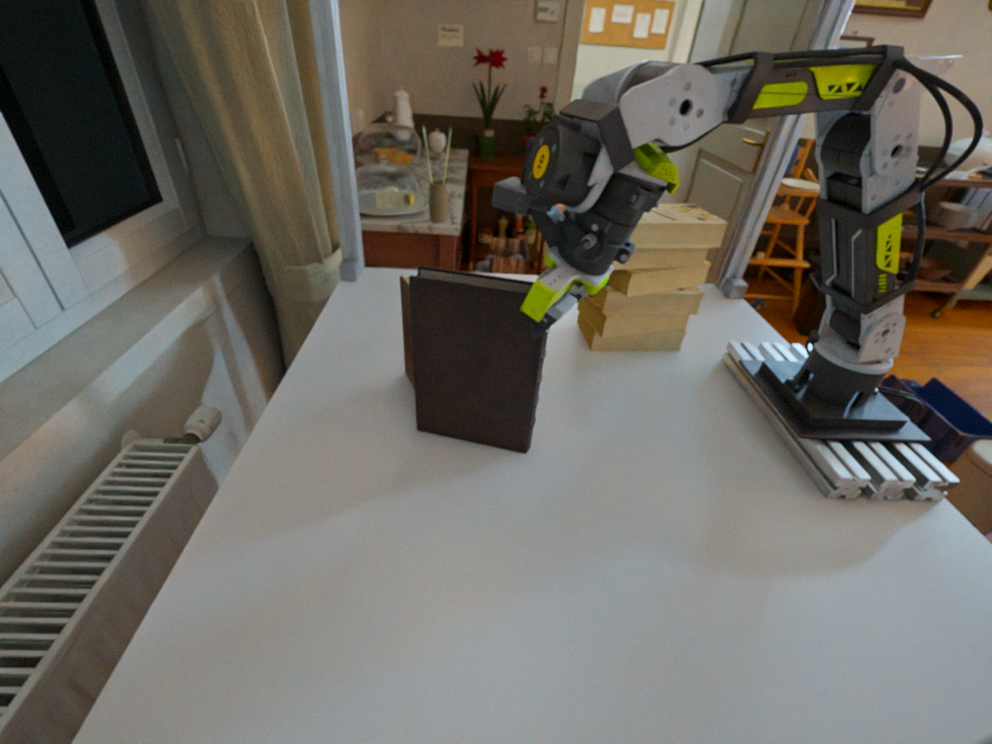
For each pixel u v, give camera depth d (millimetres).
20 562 597
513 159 2880
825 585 502
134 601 608
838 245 549
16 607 519
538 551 516
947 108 393
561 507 567
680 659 432
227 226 1189
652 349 874
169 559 674
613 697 404
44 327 749
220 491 557
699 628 457
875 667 437
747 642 449
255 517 530
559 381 779
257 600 454
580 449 650
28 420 627
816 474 620
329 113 886
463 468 609
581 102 387
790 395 687
